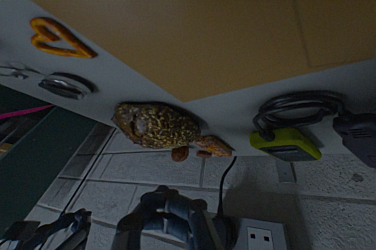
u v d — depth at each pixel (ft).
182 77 0.438
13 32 0.356
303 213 0.901
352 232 0.774
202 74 0.420
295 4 0.255
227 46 0.336
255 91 0.467
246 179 1.156
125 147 2.084
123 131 0.622
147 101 0.576
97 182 1.844
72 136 2.198
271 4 0.258
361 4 0.247
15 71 0.486
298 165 1.073
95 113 0.714
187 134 0.615
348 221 0.803
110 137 2.343
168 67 0.408
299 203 0.940
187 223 0.485
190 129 0.622
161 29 0.315
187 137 0.623
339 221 0.817
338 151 0.874
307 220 0.871
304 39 0.306
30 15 0.316
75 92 0.490
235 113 0.597
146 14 0.291
